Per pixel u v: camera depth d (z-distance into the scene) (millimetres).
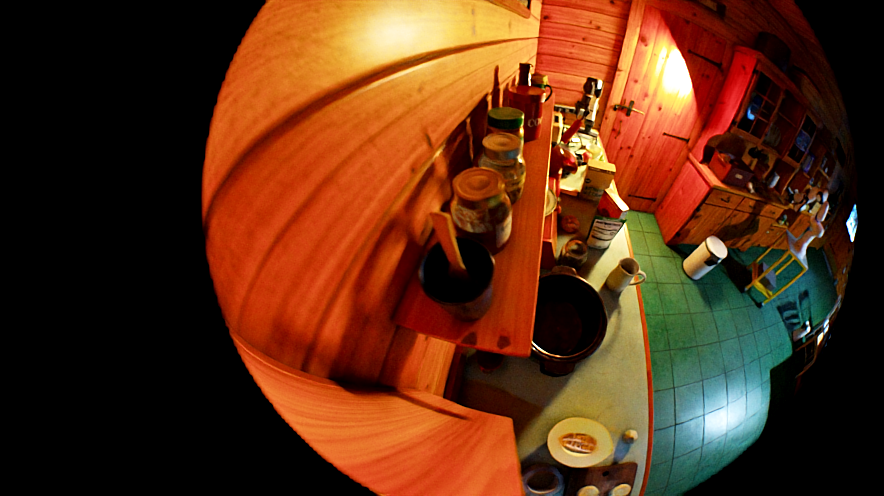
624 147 1885
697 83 1345
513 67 719
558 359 415
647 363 537
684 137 1699
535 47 1316
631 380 500
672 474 439
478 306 187
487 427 141
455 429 113
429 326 210
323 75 90
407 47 168
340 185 129
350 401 77
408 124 208
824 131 920
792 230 1681
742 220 1643
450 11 219
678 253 1977
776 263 1205
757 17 739
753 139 1239
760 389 732
